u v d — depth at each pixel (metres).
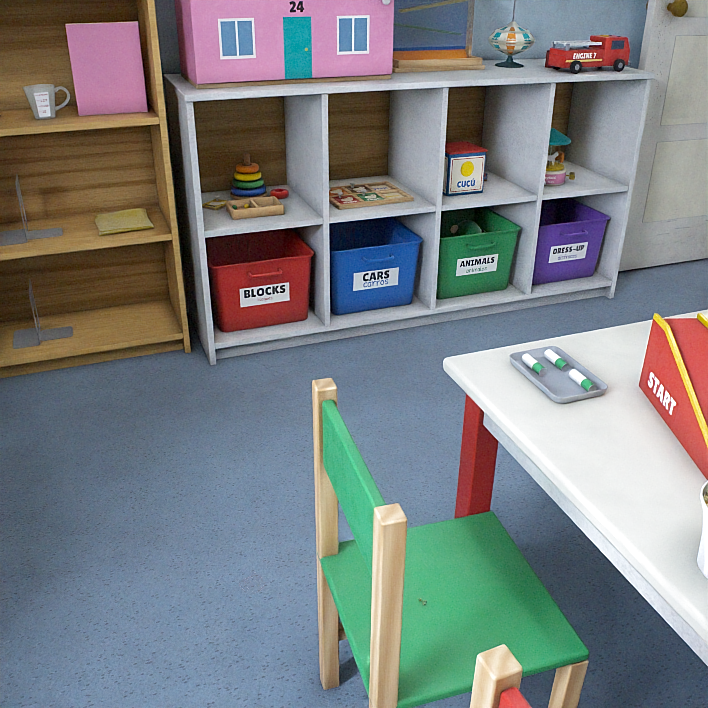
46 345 2.147
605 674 1.251
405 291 2.379
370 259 2.273
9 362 2.072
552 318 2.488
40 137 2.089
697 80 2.562
